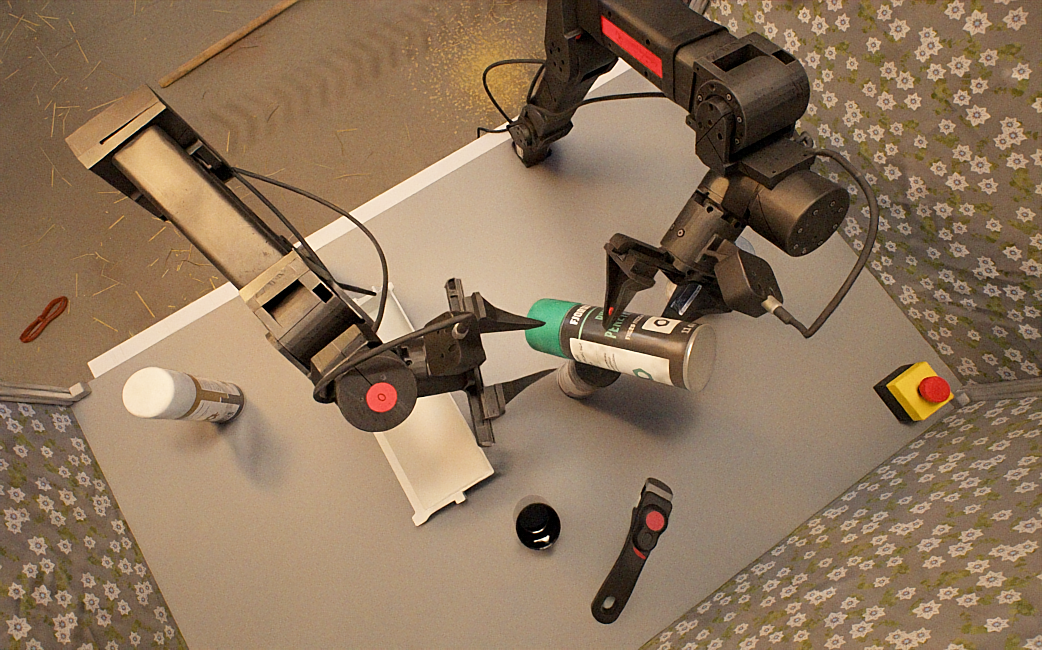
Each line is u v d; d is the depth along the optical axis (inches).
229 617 31.59
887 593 23.37
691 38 17.31
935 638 19.73
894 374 34.96
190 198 18.46
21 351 65.90
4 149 71.44
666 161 38.52
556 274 36.53
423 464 33.04
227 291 35.85
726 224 18.72
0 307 66.97
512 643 31.66
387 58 75.76
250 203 70.68
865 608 23.35
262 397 34.32
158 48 75.21
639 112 39.30
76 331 66.58
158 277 68.27
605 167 38.30
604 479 33.76
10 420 29.01
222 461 33.43
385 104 74.22
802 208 15.97
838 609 24.35
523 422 34.39
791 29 32.10
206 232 18.27
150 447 33.51
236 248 18.22
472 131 73.67
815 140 35.03
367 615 31.79
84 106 73.05
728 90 15.76
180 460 33.39
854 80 30.42
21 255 68.45
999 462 27.02
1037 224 26.30
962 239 30.05
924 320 35.39
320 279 18.24
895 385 33.37
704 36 17.51
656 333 20.15
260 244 18.29
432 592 32.14
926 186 30.17
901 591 22.97
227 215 18.42
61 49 74.80
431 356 17.81
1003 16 22.97
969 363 34.19
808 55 32.07
